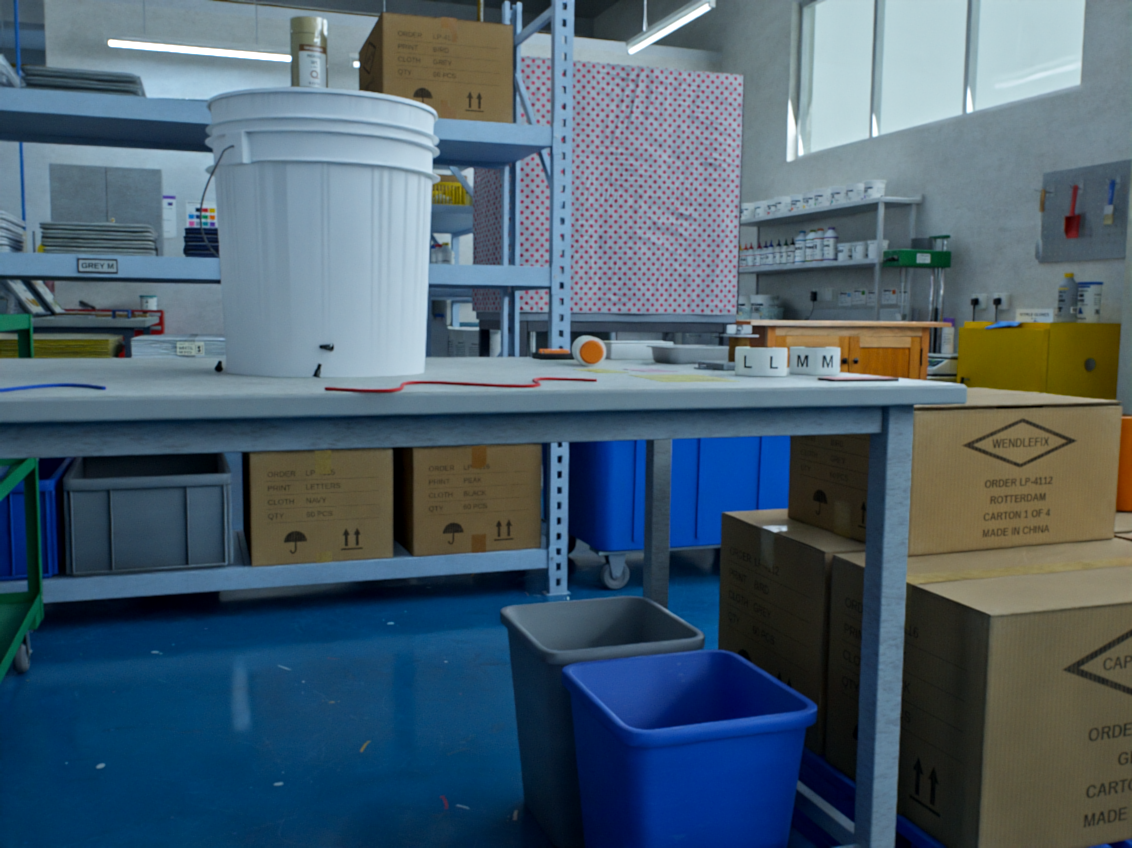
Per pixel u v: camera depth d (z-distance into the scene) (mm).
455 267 3268
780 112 8069
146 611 3233
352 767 2143
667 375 1490
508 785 2070
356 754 2206
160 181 7355
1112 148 5183
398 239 1395
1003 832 1487
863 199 6801
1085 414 1891
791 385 1314
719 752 1457
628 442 3449
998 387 5274
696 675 1743
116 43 7107
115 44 7108
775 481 3646
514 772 2129
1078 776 1522
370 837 1859
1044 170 5597
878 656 1415
